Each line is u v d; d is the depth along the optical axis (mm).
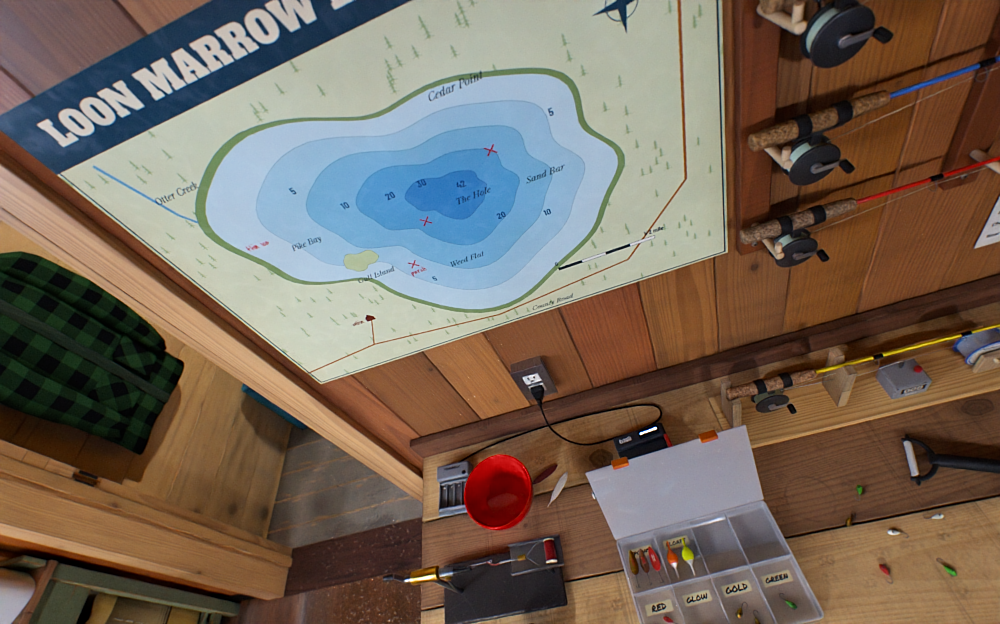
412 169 624
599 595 874
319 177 620
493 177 645
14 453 1309
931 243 828
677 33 533
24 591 1397
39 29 476
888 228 792
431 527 1073
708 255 793
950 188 715
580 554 928
